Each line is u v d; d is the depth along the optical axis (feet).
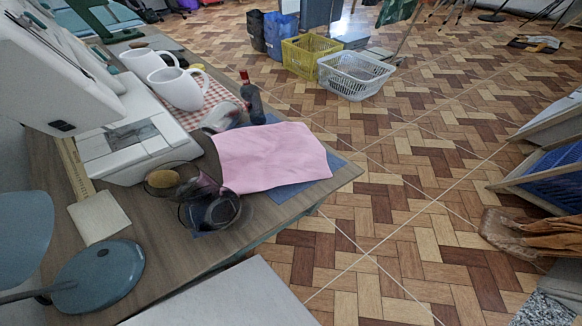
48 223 0.391
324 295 2.653
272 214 1.030
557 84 5.337
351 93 5.341
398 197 3.484
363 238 3.082
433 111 4.845
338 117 4.834
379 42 7.291
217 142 1.098
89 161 0.973
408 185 3.622
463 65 6.101
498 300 2.555
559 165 2.840
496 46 6.780
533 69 5.826
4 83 0.546
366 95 5.048
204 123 1.193
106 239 0.981
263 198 1.088
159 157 1.053
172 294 1.671
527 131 3.789
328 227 3.206
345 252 2.968
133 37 2.539
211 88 1.769
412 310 2.523
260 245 3.073
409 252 2.937
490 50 6.622
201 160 1.269
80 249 0.956
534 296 2.567
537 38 6.316
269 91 5.615
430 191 3.533
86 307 0.766
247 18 6.230
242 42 7.719
